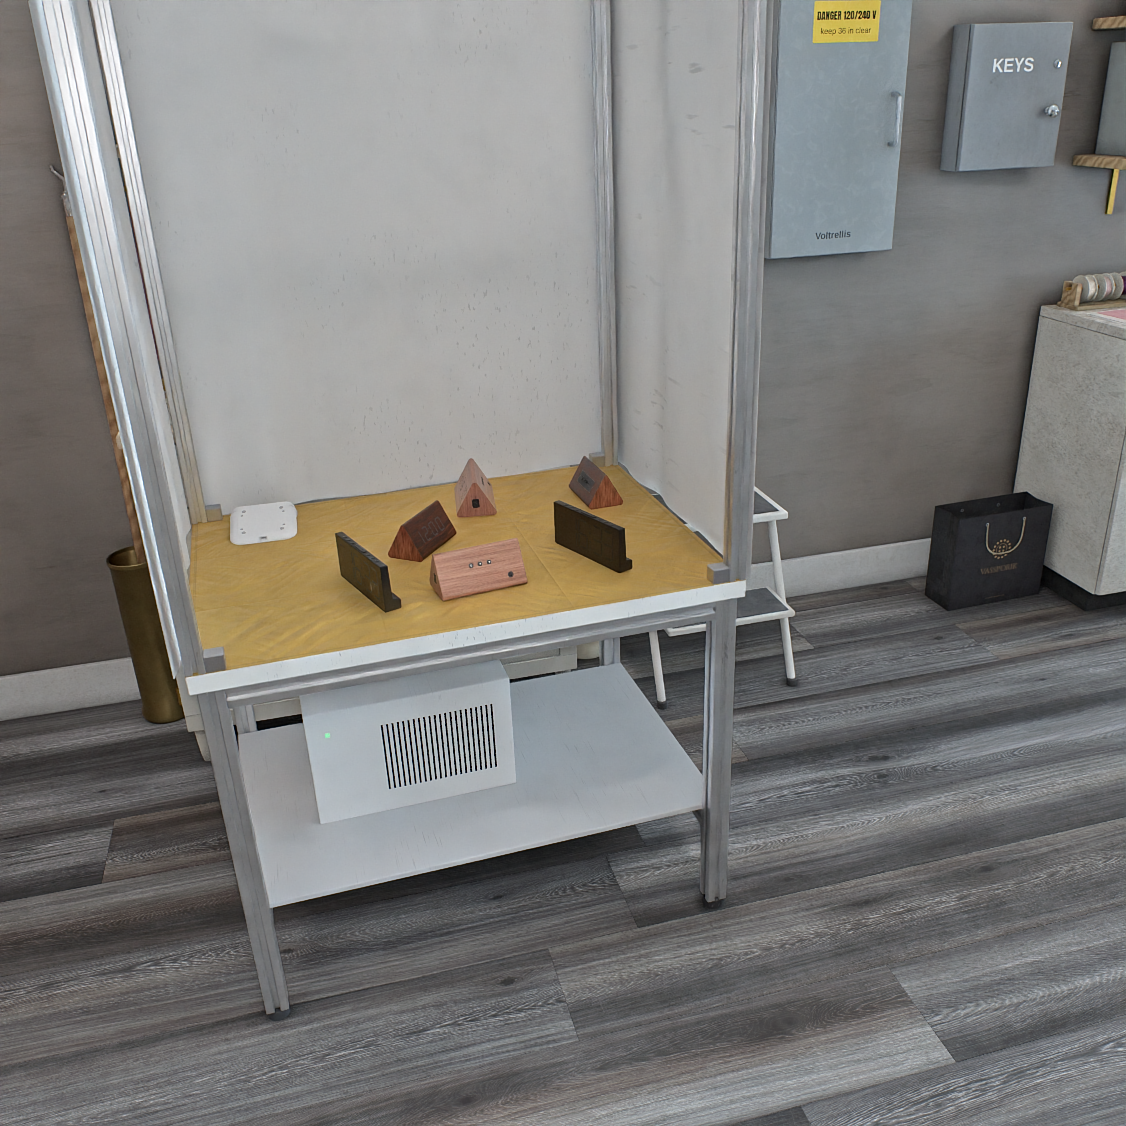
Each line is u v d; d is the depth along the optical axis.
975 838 2.229
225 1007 1.889
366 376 2.118
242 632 1.665
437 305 2.112
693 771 2.101
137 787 2.511
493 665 2.034
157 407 1.796
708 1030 1.804
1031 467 3.252
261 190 1.933
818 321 2.964
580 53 1.999
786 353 2.978
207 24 1.799
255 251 1.967
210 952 2.013
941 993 1.856
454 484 2.252
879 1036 1.778
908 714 2.671
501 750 2.047
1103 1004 1.817
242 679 1.569
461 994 1.898
